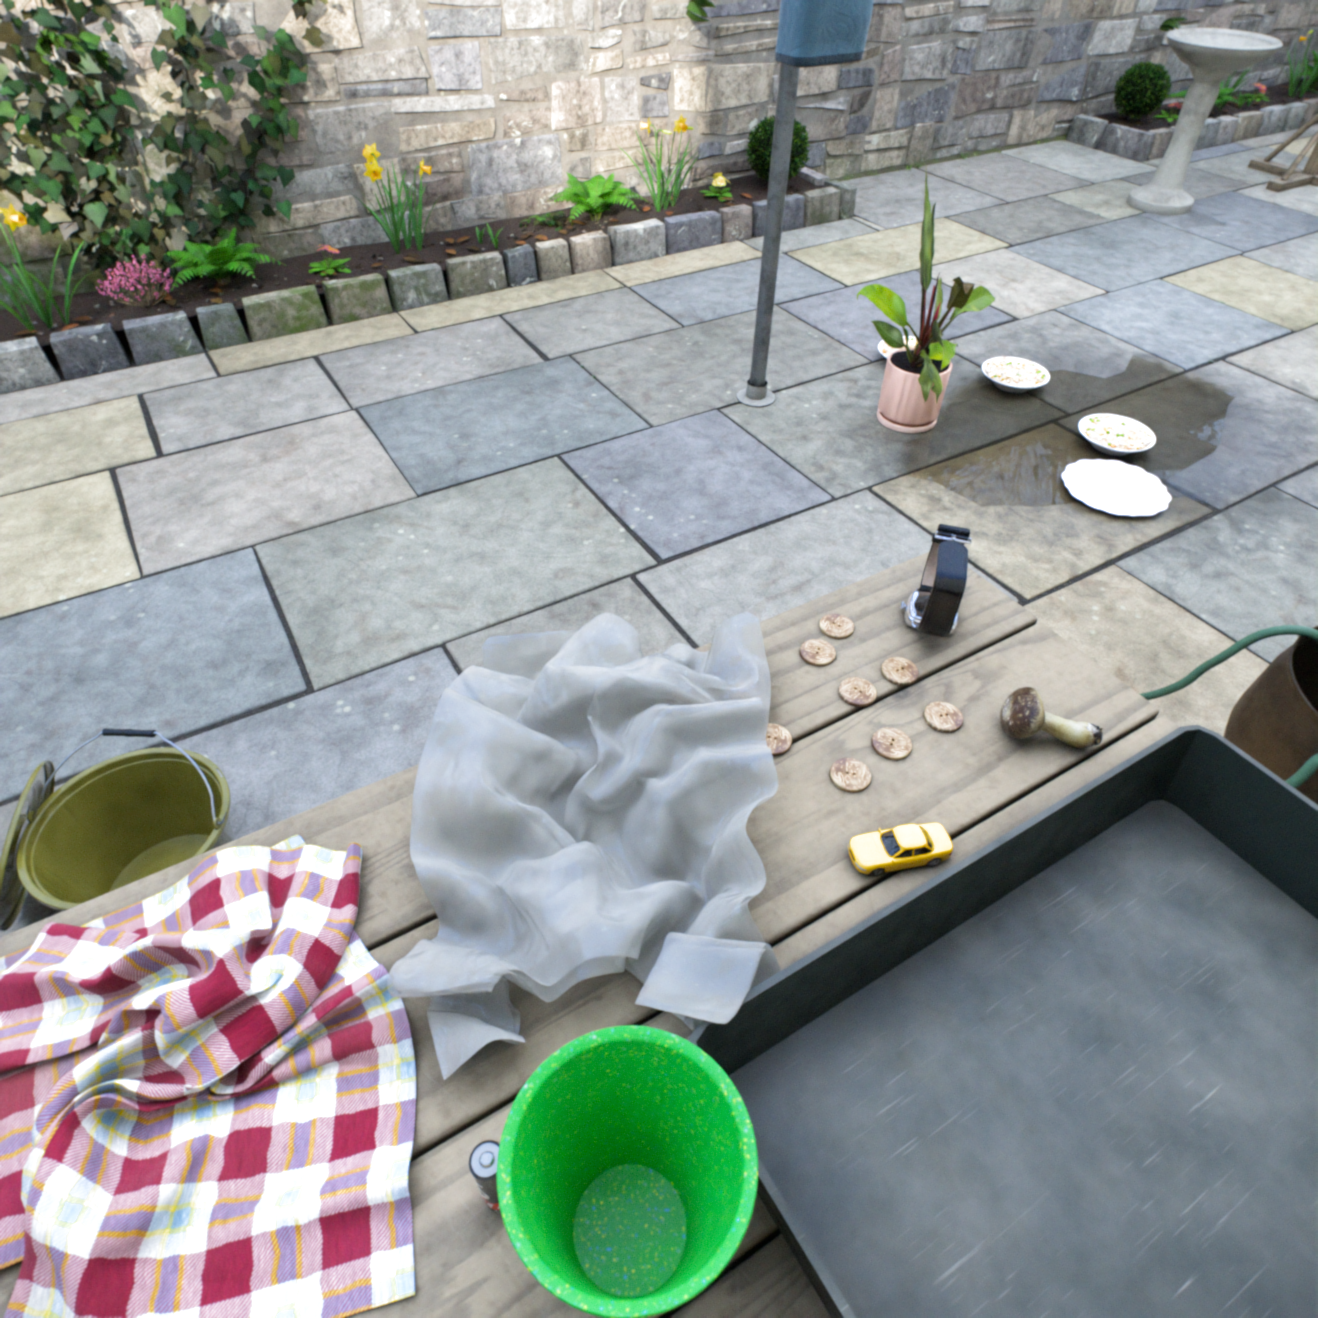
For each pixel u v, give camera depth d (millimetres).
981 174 4323
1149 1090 390
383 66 2965
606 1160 356
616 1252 340
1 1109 380
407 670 1780
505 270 3234
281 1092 387
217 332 2811
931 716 553
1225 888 464
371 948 443
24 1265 331
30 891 1198
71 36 2468
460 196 3362
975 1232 350
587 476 2311
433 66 3040
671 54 3446
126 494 2226
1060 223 3806
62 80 2519
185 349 2792
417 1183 364
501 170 3379
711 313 3076
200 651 1815
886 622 621
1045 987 424
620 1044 307
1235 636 1884
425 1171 367
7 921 1335
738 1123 286
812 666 588
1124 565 2061
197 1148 362
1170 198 3889
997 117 4497
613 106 3451
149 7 2577
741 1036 379
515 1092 392
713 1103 301
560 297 3163
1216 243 3649
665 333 2953
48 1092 385
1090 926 448
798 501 2235
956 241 3630
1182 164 3833
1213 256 3539
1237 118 4762
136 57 2624
